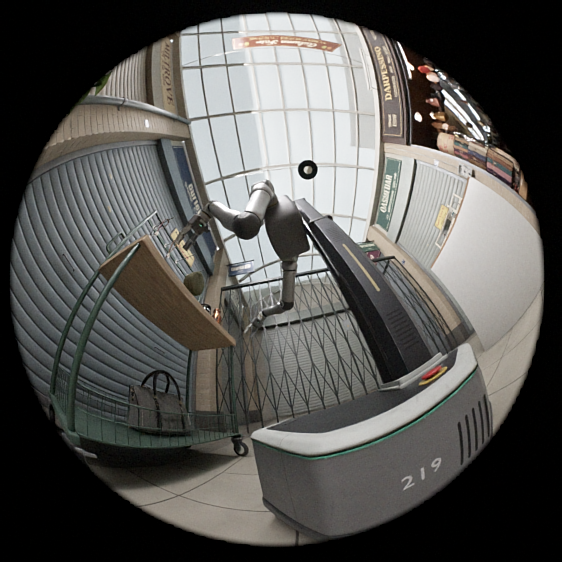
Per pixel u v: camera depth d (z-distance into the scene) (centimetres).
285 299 102.5
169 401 45.7
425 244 202.3
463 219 46.9
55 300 22.8
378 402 17.2
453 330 137.3
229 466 34.8
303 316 460.2
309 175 222.7
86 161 29.1
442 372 10.2
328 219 61.3
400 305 29.3
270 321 460.9
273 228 69.1
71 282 36.0
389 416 9.0
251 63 100.0
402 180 201.5
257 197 58.3
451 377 7.5
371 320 32.0
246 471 30.8
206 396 131.1
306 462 8.4
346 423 12.4
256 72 124.0
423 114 89.4
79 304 29.6
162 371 53.2
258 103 183.6
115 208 72.2
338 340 407.5
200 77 94.9
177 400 50.9
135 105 34.2
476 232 39.0
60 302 26.3
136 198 96.3
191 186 211.0
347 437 8.9
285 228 70.0
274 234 71.4
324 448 8.7
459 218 49.9
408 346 23.2
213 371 161.8
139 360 80.1
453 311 148.0
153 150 106.7
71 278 36.2
